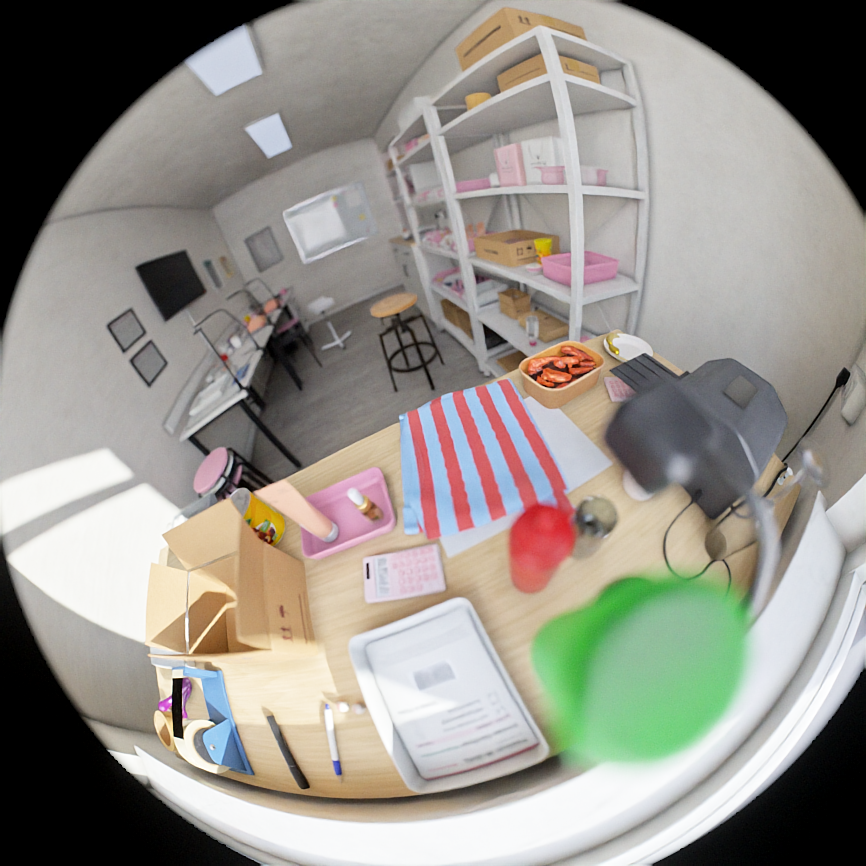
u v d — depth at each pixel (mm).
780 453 510
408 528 396
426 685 247
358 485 470
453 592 333
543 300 1552
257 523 382
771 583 179
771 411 221
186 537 282
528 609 299
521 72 308
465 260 1361
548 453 426
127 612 399
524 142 617
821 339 245
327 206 2737
